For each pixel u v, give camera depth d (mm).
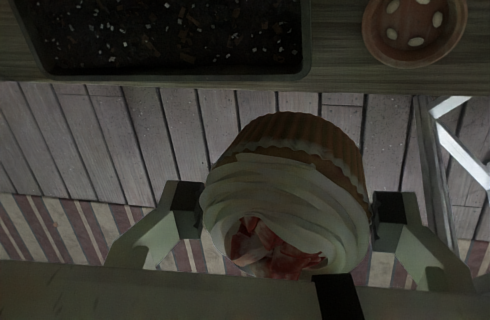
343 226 149
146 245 161
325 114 1518
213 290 131
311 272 173
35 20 469
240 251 167
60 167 1998
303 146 153
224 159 164
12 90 1777
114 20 444
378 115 1474
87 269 140
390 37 429
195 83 525
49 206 2185
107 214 2121
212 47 444
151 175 1899
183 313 127
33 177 2088
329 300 126
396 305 125
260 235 158
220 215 162
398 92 475
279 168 152
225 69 452
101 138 1829
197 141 1721
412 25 424
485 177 1367
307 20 392
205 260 2174
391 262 1884
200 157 1770
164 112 1690
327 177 154
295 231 142
